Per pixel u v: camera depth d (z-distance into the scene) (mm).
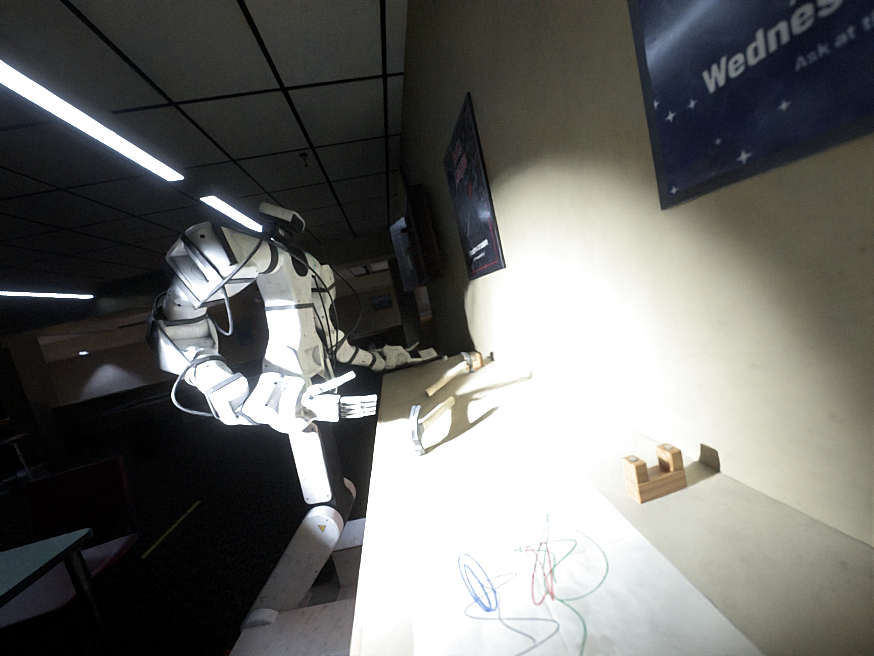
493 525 414
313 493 900
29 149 1611
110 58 1247
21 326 4378
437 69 1148
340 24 1343
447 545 398
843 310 263
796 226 280
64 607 1031
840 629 228
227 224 664
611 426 592
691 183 352
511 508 438
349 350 1227
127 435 3557
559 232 646
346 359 1224
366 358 1322
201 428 4771
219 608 1363
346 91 1752
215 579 1544
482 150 928
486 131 870
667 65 345
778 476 344
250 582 1474
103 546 1325
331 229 4278
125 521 2354
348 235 4786
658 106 367
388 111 2018
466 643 280
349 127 2091
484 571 349
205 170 2191
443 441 693
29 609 1033
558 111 558
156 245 3357
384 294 11367
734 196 323
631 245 471
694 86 324
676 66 337
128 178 2075
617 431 570
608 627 267
